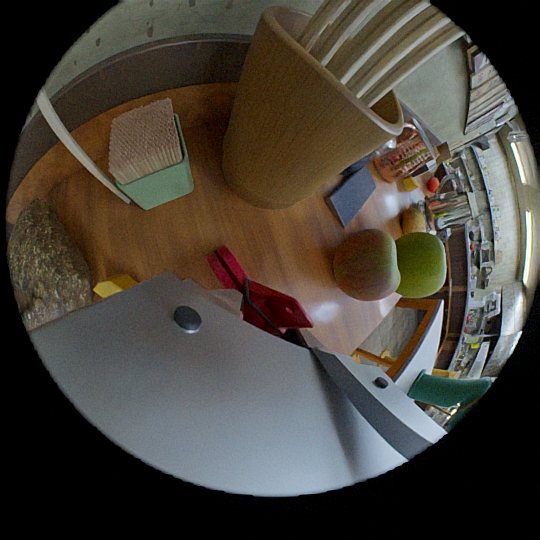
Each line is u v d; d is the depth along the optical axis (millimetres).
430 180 358
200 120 138
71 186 77
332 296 162
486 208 1203
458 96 135
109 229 96
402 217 254
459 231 1103
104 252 90
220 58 77
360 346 1230
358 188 203
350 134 55
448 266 1206
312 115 51
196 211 131
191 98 106
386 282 110
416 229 219
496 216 928
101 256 88
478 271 1438
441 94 153
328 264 168
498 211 867
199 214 131
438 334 278
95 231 89
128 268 98
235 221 142
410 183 275
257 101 58
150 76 62
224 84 106
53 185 57
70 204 75
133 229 106
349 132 54
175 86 84
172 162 85
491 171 911
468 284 903
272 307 97
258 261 142
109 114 66
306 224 167
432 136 402
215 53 70
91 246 84
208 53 68
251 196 133
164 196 109
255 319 102
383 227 220
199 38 53
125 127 58
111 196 101
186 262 119
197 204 132
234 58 81
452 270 1214
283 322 92
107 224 96
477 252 1489
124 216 104
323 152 69
